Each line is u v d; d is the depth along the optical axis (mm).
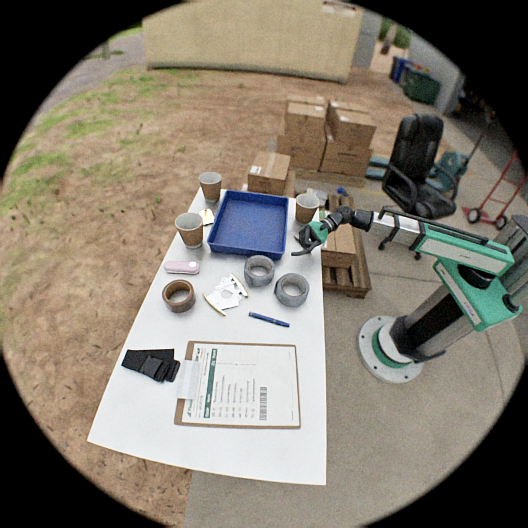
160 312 759
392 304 1872
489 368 1561
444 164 3075
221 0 5027
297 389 645
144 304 772
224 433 567
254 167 1952
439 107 6050
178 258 903
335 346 1624
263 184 1931
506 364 1578
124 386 612
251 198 1132
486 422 1309
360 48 7353
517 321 1831
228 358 683
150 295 795
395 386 1474
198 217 910
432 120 1721
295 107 2533
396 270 2102
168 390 619
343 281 1790
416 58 7149
